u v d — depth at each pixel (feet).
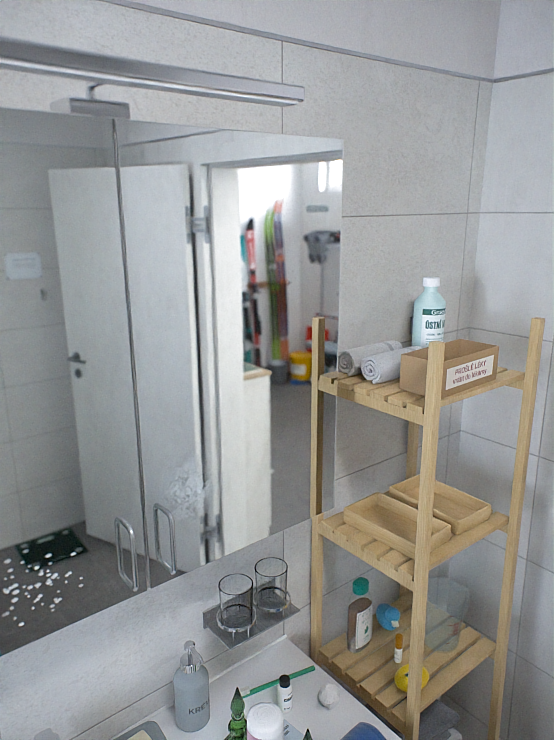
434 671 4.453
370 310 4.395
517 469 4.223
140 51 2.936
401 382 3.727
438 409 3.377
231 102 3.306
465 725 6.162
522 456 4.174
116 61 2.126
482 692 5.907
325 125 3.758
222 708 3.926
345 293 4.191
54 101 2.496
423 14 4.092
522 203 4.701
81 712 3.539
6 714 3.240
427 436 3.415
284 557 4.372
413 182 4.393
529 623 5.341
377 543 4.063
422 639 3.801
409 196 4.398
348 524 4.294
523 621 5.386
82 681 3.497
